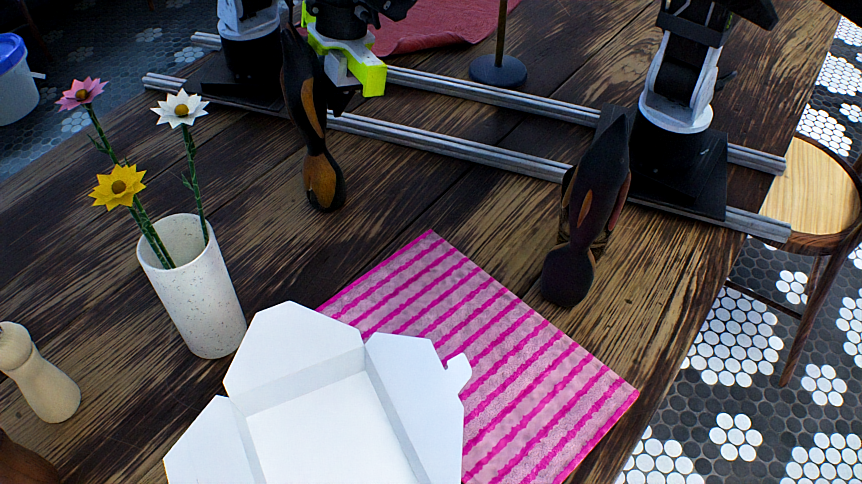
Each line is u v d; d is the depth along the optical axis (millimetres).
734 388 1436
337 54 624
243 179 815
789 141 879
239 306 628
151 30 2614
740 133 888
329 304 674
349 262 719
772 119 915
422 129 884
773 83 985
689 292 689
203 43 1042
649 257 724
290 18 1001
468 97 929
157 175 826
